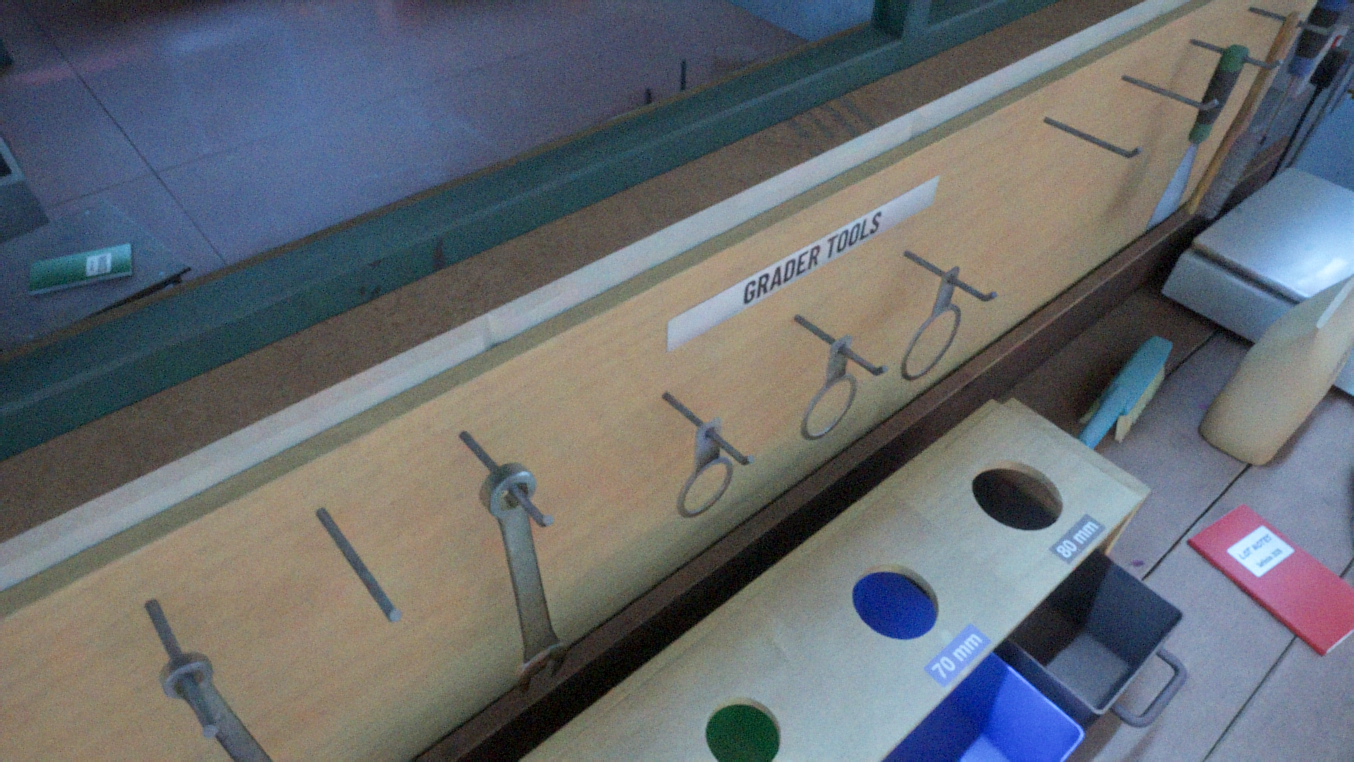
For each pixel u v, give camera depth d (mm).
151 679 471
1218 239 1199
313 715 587
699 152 636
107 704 461
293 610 515
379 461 492
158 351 448
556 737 624
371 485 499
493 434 545
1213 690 860
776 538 889
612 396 607
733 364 692
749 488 847
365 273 505
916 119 710
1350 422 1121
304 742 598
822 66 687
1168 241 1252
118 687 459
